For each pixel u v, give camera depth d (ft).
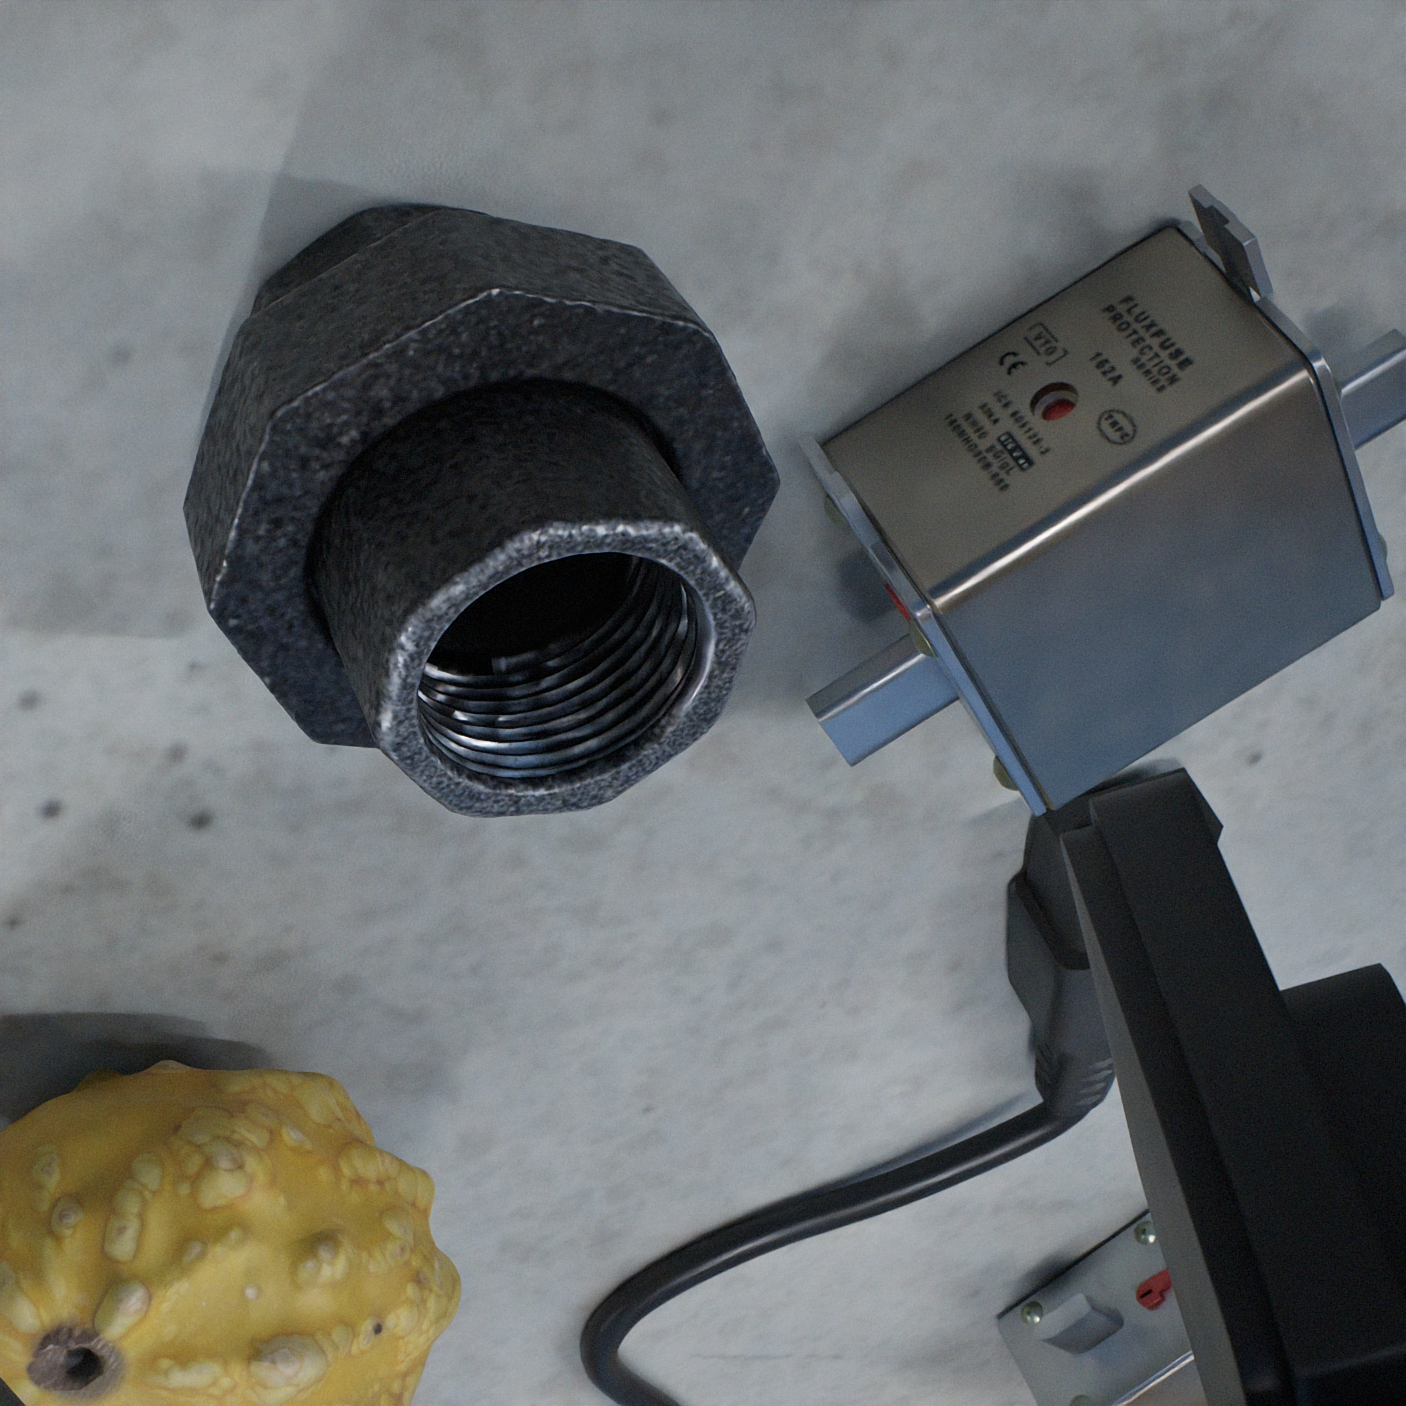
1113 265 0.706
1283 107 0.676
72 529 0.678
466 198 0.623
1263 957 0.307
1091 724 0.764
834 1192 1.160
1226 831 1.019
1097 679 0.744
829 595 0.809
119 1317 0.754
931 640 0.705
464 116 0.600
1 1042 0.867
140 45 0.550
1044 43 0.632
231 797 0.799
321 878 0.850
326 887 0.855
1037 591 0.698
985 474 0.698
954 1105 1.145
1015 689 0.735
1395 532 0.876
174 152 0.581
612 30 0.590
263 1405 0.780
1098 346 0.695
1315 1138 0.282
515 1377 1.235
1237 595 0.730
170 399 0.650
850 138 0.644
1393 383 0.723
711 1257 1.158
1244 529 0.703
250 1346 0.774
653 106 0.615
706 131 0.627
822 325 0.703
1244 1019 0.301
